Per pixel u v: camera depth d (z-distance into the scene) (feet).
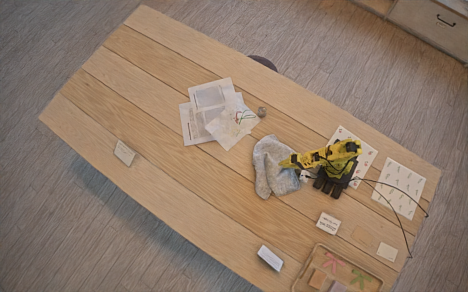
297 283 3.218
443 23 6.431
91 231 5.706
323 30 7.433
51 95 6.834
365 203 3.550
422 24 6.845
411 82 6.907
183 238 5.688
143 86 4.132
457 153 6.257
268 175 3.488
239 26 7.470
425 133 6.433
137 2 7.854
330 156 3.041
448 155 6.242
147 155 3.778
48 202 5.902
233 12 7.645
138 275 5.423
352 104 6.685
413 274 5.375
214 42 4.385
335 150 2.998
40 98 6.811
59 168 6.174
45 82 6.975
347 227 3.451
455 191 5.949
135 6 7.800
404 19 7.074
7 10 7.951
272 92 4.082
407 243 3.364
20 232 5.662
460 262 5.424
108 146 3.821
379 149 3.791
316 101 4.034
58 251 5.545
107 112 3.997
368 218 3.484
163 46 4.374
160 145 3.825
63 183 6.055
